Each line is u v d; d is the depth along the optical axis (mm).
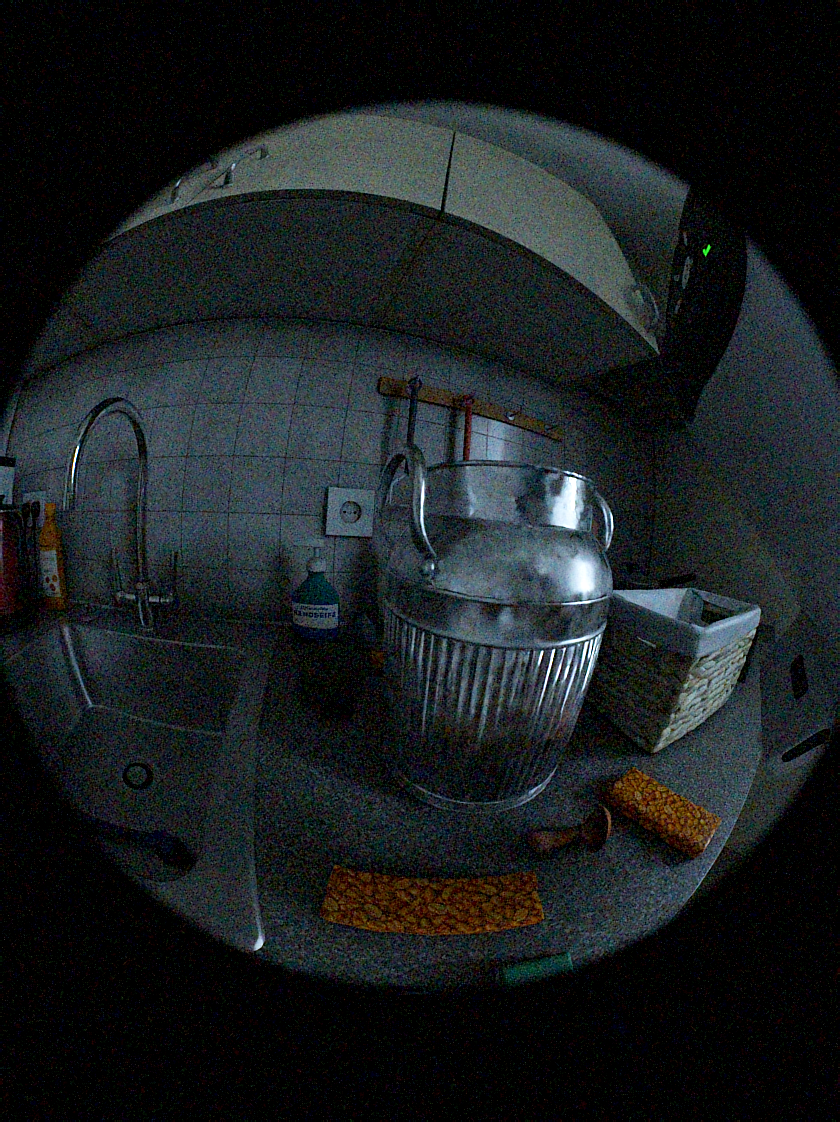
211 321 334
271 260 232
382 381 487
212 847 66
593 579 139
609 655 268
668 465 846
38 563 188
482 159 162
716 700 187
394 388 497
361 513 504
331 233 205
